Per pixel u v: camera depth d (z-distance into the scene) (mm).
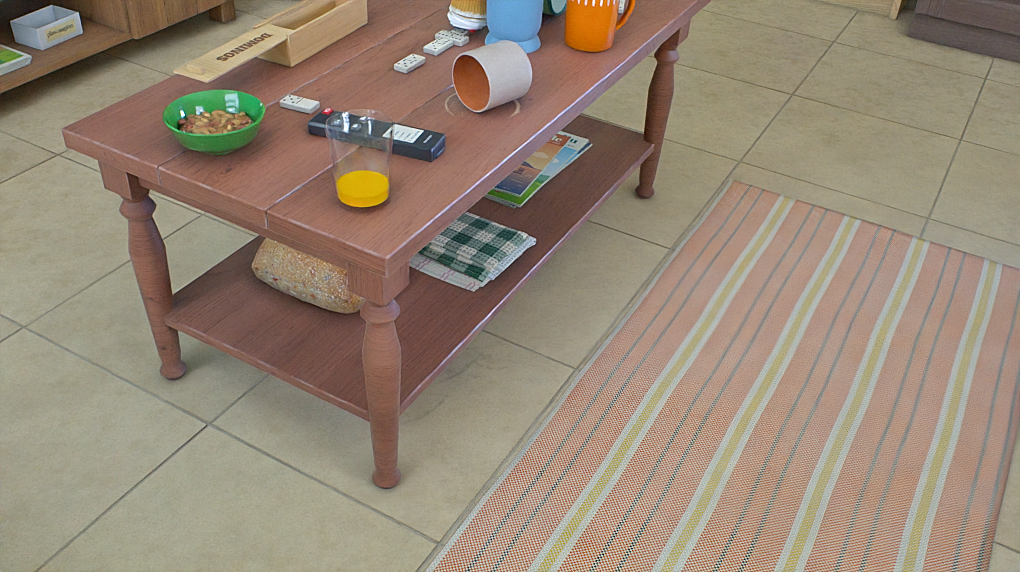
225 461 1334
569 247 1790
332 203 1085
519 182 1692
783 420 1447
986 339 1626
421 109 1278
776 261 1780
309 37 1378
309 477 1321
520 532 1257
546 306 1645
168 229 1774
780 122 2240
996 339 1627
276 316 1387
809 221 1896
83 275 1652
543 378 1500
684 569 1223
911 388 1518
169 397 1428
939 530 1293
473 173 1152
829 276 1750
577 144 1821
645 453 1379
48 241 1726
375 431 1238
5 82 2022
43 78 2238
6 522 1234
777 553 1250
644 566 1223
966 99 2390
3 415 1383
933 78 2481
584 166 1775
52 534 1223
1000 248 1858
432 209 1085
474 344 1557
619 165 1784
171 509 1264
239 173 1127
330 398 1268
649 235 1835
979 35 2602
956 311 1684
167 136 1188
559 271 1728
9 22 2269
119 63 2321
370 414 1225
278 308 1402
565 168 1766
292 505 1278
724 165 2066
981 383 1535
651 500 1310
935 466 1386
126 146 1164
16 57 2084
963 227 1912
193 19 2555
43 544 1210
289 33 1338
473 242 1514
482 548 1233
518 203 1645
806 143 2163
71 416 1388
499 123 1257
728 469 1362
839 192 1998
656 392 1482
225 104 1199
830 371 1541
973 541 1281
